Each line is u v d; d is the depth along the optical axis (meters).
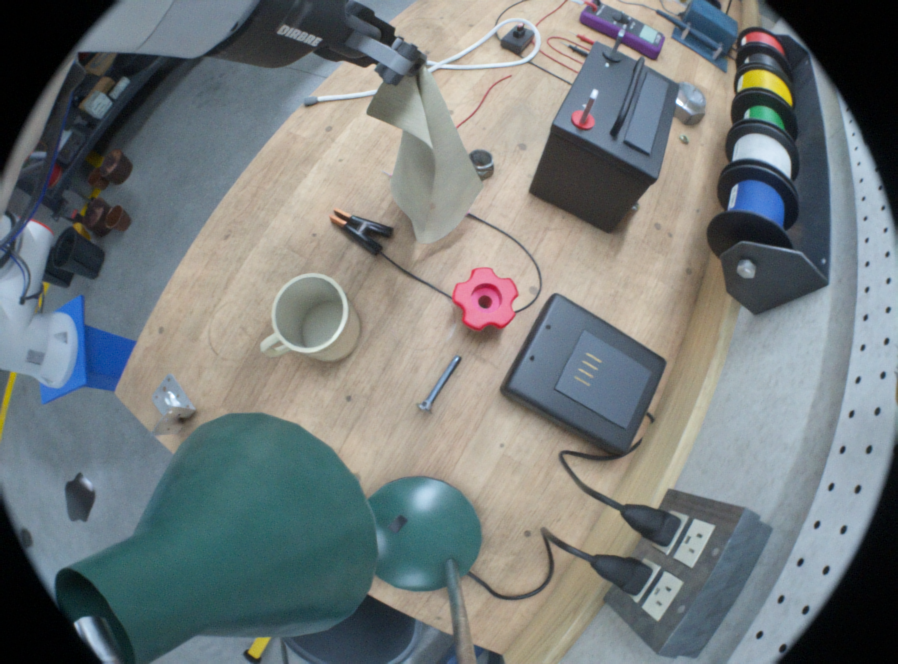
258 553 0.145
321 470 0.207
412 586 0.437
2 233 0.330
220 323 0.514
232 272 0.527
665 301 0.521
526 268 0.527
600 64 0.414
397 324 0.514
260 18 0.122
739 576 0.200
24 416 1.342
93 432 1.345
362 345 0.509
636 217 0.543
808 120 0.333
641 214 0.544
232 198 0.548
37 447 1.316
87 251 1.344
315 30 0.149
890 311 0.148
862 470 0.134
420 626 0.765
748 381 0.341
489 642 0.438
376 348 0.508
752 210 0.305
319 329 0.506
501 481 0.480
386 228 0.521
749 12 0.623
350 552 0.193
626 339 0.460
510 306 0.455
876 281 0.169
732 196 0.337
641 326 0.514
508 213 0.541
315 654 0.758
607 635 0.312
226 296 0.521
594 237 0.536
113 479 1.310
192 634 0.101
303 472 0.196
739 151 0.342
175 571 0.106
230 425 0.212
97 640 0.061
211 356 0.506
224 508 0.149
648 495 0.391
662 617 0.214
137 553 0.099
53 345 0.497
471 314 0.453
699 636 0.192
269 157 0.561
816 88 0.310
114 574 0.081
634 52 0.616
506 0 0.639
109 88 1.365
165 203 1.536
